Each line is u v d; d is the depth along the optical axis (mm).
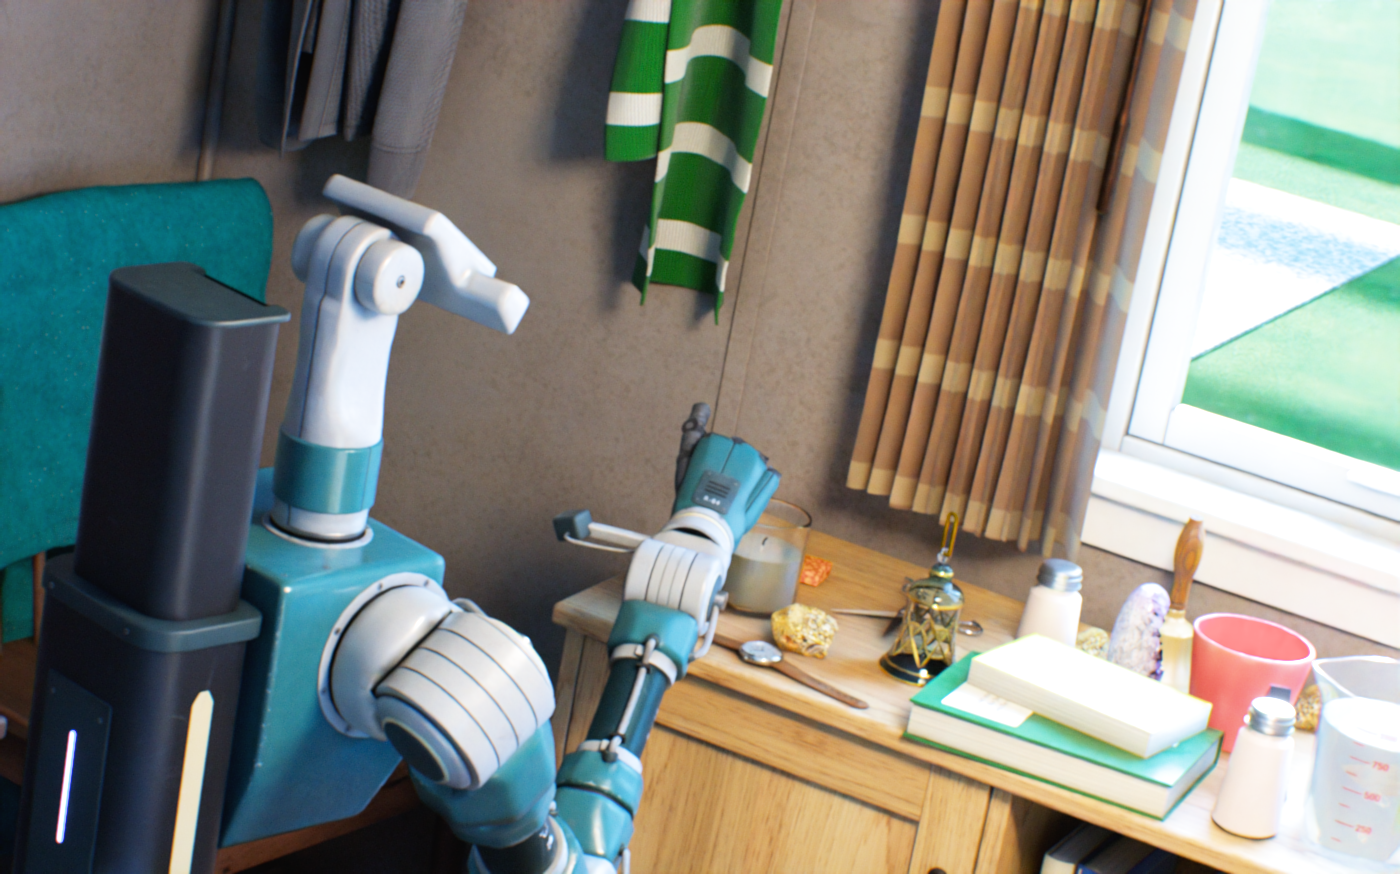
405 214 2485
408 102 3440
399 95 3433
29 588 3622
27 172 3452
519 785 2504
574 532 2980
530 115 3523
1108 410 3351
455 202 3584
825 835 3075
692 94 3403
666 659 2897
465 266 2521
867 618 3240
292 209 3680
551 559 3613
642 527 3554
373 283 2462
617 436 3547
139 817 2438
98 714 2433
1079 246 3171
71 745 2458
